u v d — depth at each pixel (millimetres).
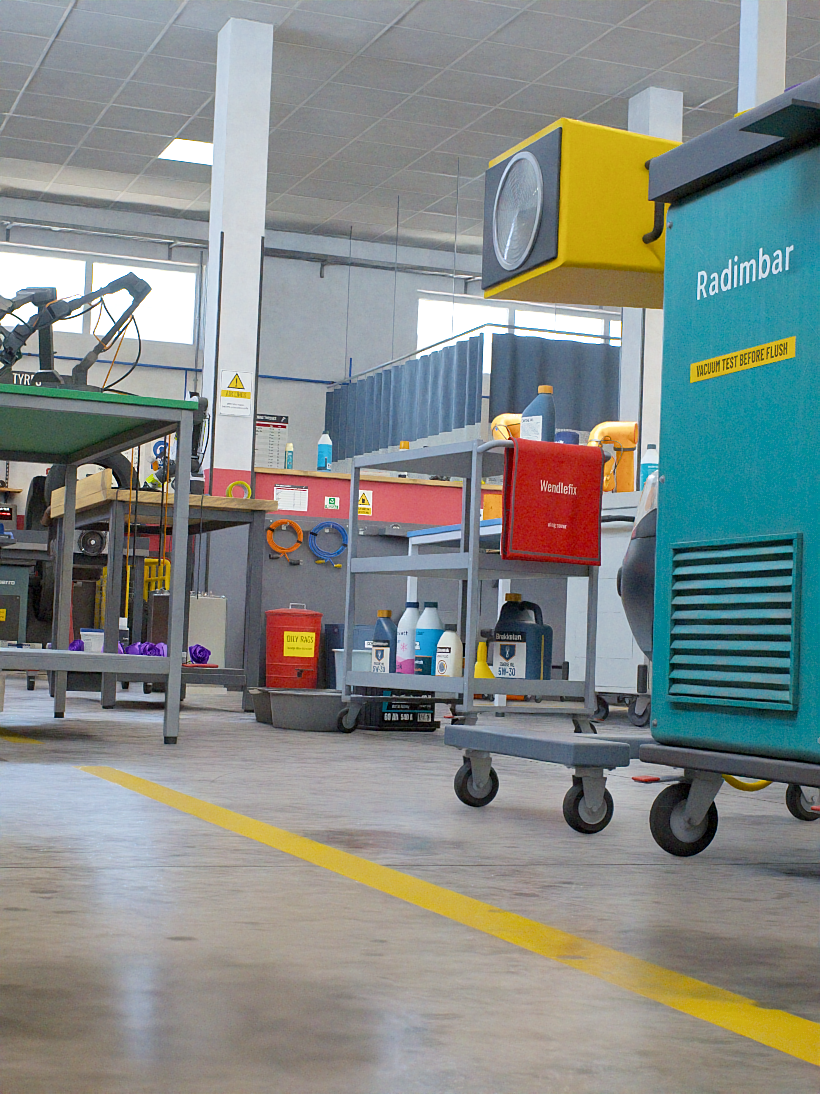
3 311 5148
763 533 2293
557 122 2904
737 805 3449
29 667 4653
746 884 2206
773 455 2282
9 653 4635
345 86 12063
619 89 11902
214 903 1865
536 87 11927
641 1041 1268
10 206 15461
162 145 13667
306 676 10501
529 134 13007
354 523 5866
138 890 1940
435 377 13867
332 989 1418
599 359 13261
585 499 5321
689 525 2471
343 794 3343
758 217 2349
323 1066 1154
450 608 11240
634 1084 1139
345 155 13746
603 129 2900
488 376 17073
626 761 2756
